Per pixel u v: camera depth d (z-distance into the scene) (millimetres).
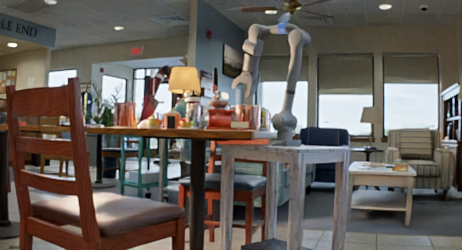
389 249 2304
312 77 6917
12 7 5651
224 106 1613
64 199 1281
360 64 6687
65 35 7707
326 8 5798
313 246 2434
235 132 1419
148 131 1544
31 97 1022
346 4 5527
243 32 7357
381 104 6453
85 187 973
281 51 7144
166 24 7017
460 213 3284
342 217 1486
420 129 4640
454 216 3172
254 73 1760
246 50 1719
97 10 6086
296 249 1315
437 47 6102
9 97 1119
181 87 3625
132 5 5879
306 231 2836
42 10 5938
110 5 5848
